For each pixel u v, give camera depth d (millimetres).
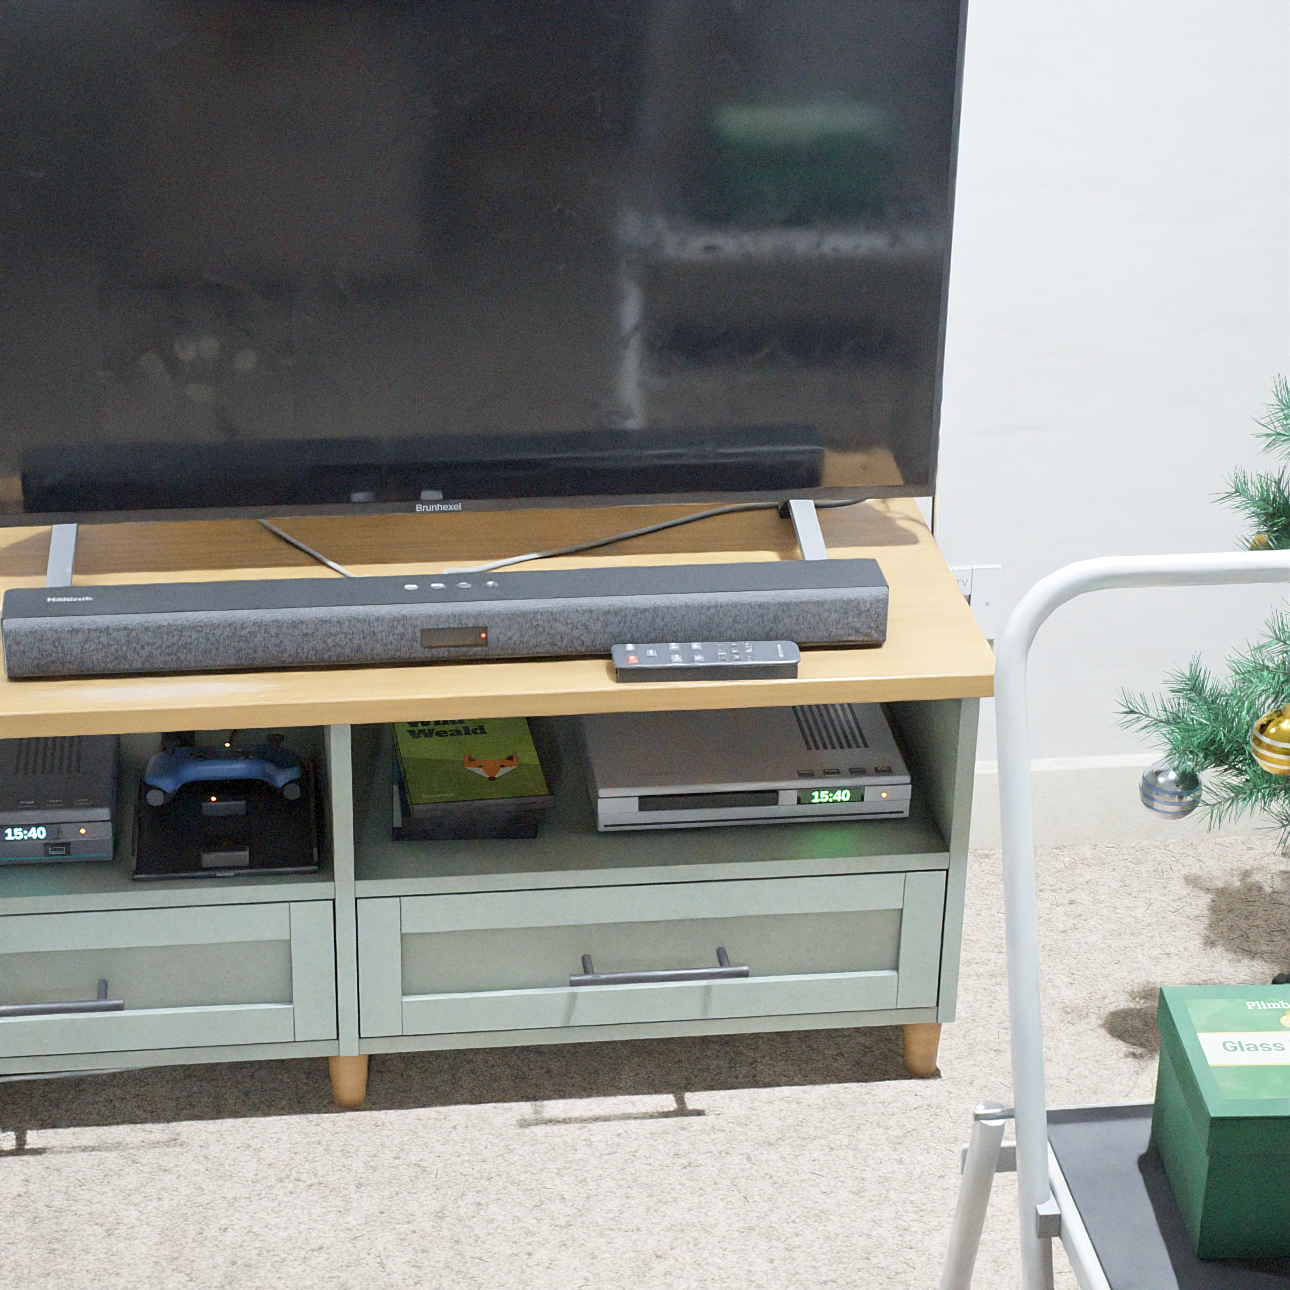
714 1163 2844
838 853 2846
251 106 2698
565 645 2743
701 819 2871
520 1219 2761
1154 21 3000
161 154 2707
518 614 2723
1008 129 3030
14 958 2781
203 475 2848
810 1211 2781
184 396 2811
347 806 2747
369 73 2699
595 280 2813
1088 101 3028
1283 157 3082
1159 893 3303
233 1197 2781
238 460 2845
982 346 3131
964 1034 3048
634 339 2844
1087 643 3302
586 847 2846
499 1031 2878
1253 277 3136
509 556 2954
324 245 2764
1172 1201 2029
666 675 2717
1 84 2661
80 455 2823
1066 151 3048
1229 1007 2033
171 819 2860
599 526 3023
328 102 2706
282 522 3015
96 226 2728
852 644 2797
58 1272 2678
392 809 2875
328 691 2690
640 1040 3025
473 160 2747
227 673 2717
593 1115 2909
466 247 2782
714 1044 3022
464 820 2845
